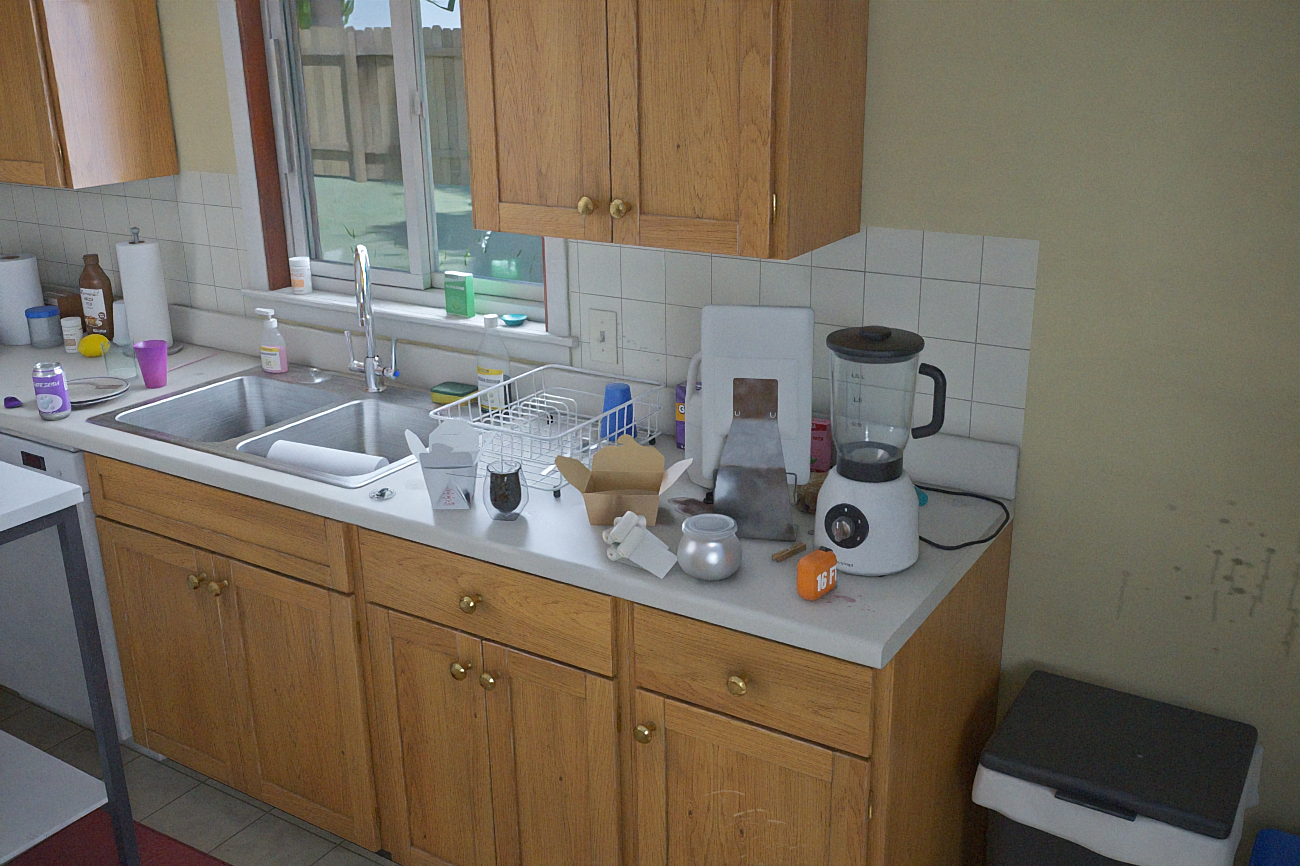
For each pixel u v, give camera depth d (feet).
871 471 6.191
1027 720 6.762
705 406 6.726
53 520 7.585
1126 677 7.261
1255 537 6.645
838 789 6.119
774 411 6.617
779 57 6.239
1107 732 6.640
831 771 6.114
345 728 8.155
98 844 9.037
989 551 6.969
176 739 9.377
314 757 8.477
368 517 7.257
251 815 9.358
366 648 7.897
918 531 6.378
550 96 7.001
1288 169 6.068
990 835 6.706
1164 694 7.166
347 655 7.922
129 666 9.398
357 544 7.654
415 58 9.230
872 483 6.203
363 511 7.276
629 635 6.657
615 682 6.769
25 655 10.186
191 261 10.770
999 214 6.889
